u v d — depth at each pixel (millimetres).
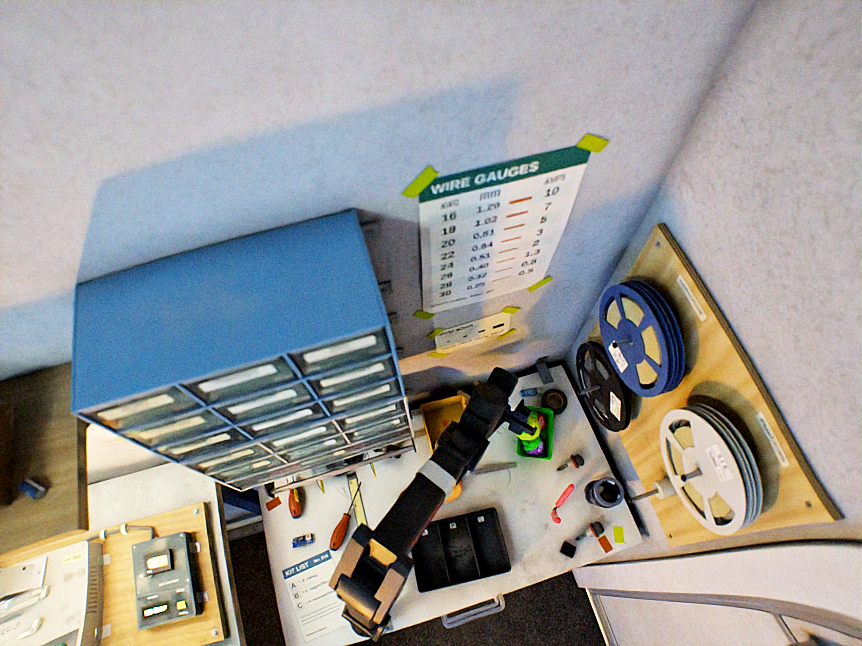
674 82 501
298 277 484
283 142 429
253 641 1560
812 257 458
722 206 565
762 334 558
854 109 389
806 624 641
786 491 557
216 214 476
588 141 545
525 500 1039
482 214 601
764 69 448
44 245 434
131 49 317
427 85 423
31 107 332
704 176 580
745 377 587
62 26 299
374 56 384
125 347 453
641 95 506
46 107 333
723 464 588
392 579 597
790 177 456
